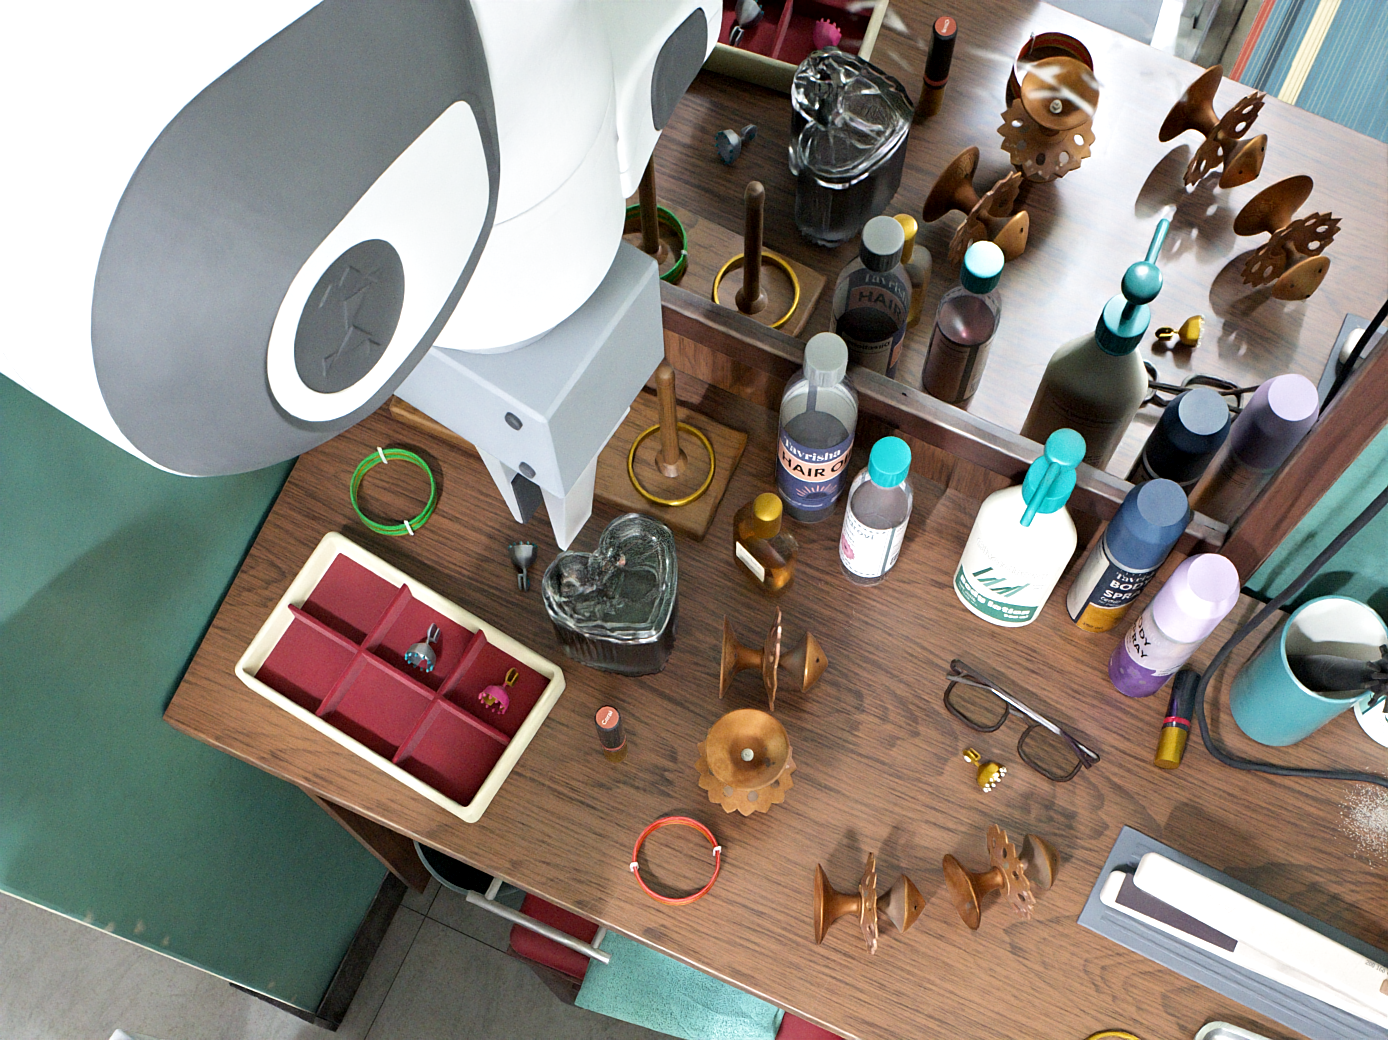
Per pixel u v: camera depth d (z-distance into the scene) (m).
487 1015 1.719
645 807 0.989
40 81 0.222
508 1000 1.721
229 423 0.264
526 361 0.396
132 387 0.250
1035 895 0.981
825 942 0.978
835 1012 0.972
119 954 1.730
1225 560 0.846
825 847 0.986
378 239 0.257
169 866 1.123
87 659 0.895
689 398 1.023
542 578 1.009
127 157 0.223
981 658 1.000
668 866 0.985
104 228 0.228
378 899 1.646
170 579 0.944
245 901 1.295
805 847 0.986
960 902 0.964
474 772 0.986
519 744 0.973
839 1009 0.973
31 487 0.774
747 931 0.979
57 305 0.238
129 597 0.908
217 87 0.225
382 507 1.015
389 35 0.239
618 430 1.005
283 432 0.274
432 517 1.014
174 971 1.727
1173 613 0.866
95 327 0.239
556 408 0.396
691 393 1.024
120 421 0.258
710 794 0.948
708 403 1.023
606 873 0.984
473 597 1.007
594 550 1.011
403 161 0.249
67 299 0.236
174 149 0.225
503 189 0.316
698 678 1.000
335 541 0.991
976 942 0.977
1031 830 0.986
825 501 0.978
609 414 0.432
